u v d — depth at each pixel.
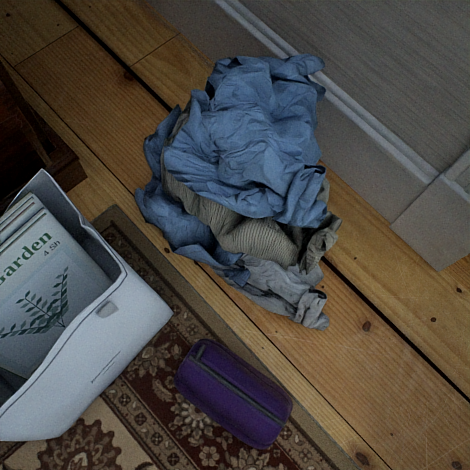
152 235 0.879
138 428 0.761
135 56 1.016
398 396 0.799
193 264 0.863
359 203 0.919
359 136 0.800
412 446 0.773
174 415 0.770
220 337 0.815
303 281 0.743
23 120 0.662
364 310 0.847
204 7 0.901
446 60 0.591
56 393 0.621
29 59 1.002
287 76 0.553
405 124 0.722
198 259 0.810
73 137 0.943
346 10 0.661
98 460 0.743
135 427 0.761
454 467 0.765
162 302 0.740
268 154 0.498
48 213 0.622
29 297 0.666
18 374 0.731
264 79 0.525
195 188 0.572
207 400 0.692
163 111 0.972
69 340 0.590
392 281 0.868
